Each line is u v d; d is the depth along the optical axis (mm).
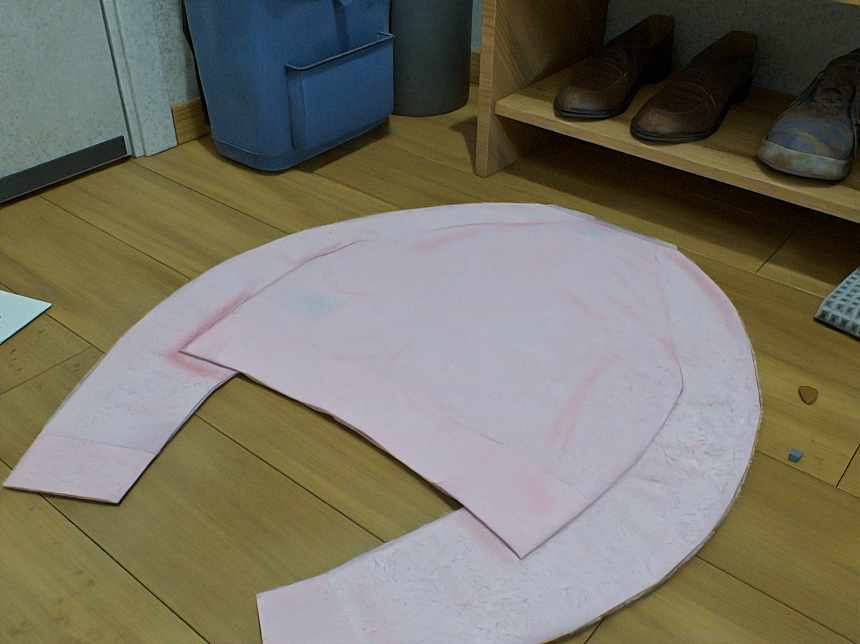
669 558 608
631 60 1077
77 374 794
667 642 568
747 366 794
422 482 685
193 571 611
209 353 803
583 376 772
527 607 571
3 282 922
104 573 609
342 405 740
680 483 667
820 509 666
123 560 619
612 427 713
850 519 658
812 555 629
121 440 712
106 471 681
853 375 805
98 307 885
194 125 1229
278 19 1030
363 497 672
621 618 583
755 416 736
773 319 880
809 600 596
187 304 878
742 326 850
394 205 1081
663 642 568
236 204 1077
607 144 1011
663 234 1025
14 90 1015
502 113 1090
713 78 1008
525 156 1206
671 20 1150
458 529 628
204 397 762
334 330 833
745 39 1103
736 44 1114
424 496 673
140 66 1124
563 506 641
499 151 1146
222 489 677
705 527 632
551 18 1122
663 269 935
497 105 1089
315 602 578
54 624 574
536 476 667
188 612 583
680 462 686
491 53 1046
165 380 774
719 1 1134
